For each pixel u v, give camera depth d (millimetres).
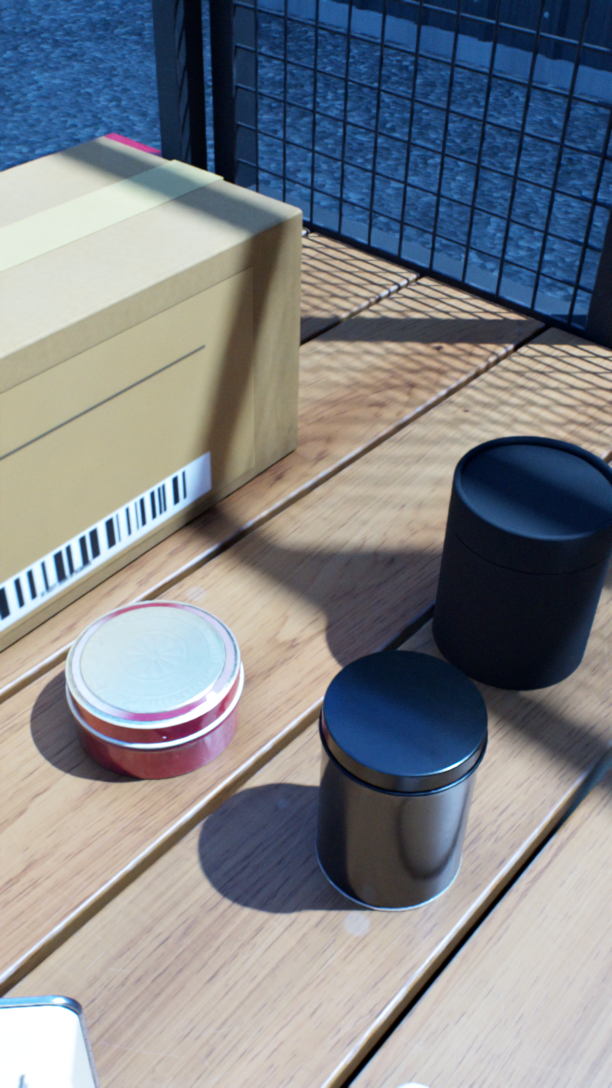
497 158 2578
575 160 2580
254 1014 508
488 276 1083
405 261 1112
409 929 543
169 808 594
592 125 2766
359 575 744
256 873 565
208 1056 492
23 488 629
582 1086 487
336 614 714
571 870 571
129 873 567
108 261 659
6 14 3376
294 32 3322
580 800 637
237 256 692
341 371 948
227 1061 491
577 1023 509
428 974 536
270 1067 489
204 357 710
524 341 1005
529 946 538
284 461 844
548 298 1050
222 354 724
